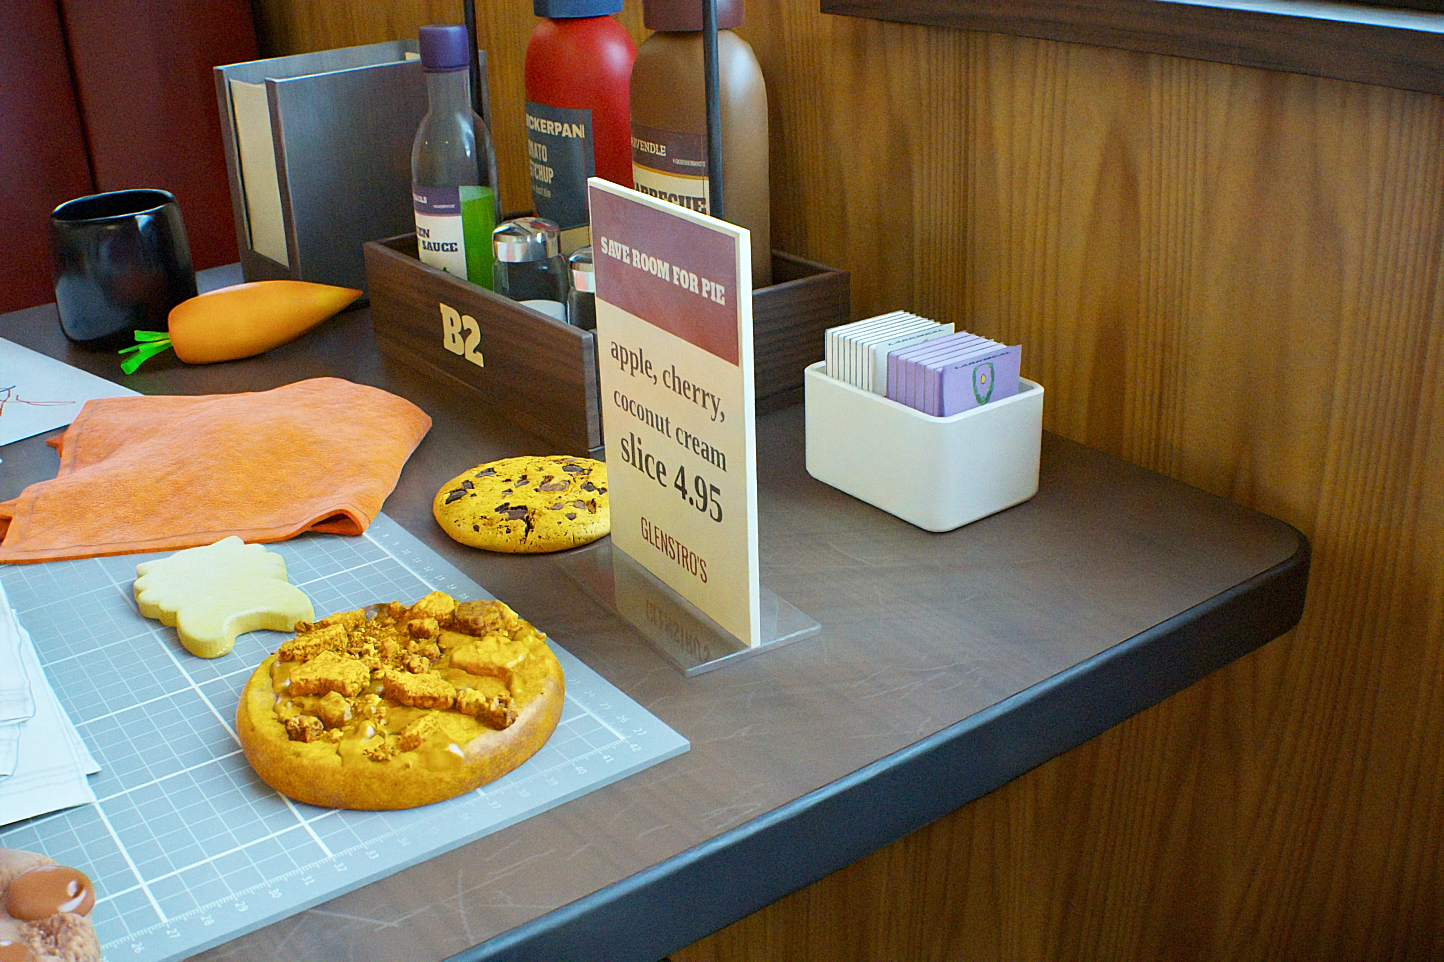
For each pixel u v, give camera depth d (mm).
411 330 813
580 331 668
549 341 687
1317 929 699
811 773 460
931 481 599
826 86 827
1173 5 593
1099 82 672
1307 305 615
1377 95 561
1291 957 717
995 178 743
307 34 1412
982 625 540
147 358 867
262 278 961
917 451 600
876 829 470
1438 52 506
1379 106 562
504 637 500
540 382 705
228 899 408
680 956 1287
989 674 509
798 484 661
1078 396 738
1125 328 702
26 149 1312
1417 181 558
